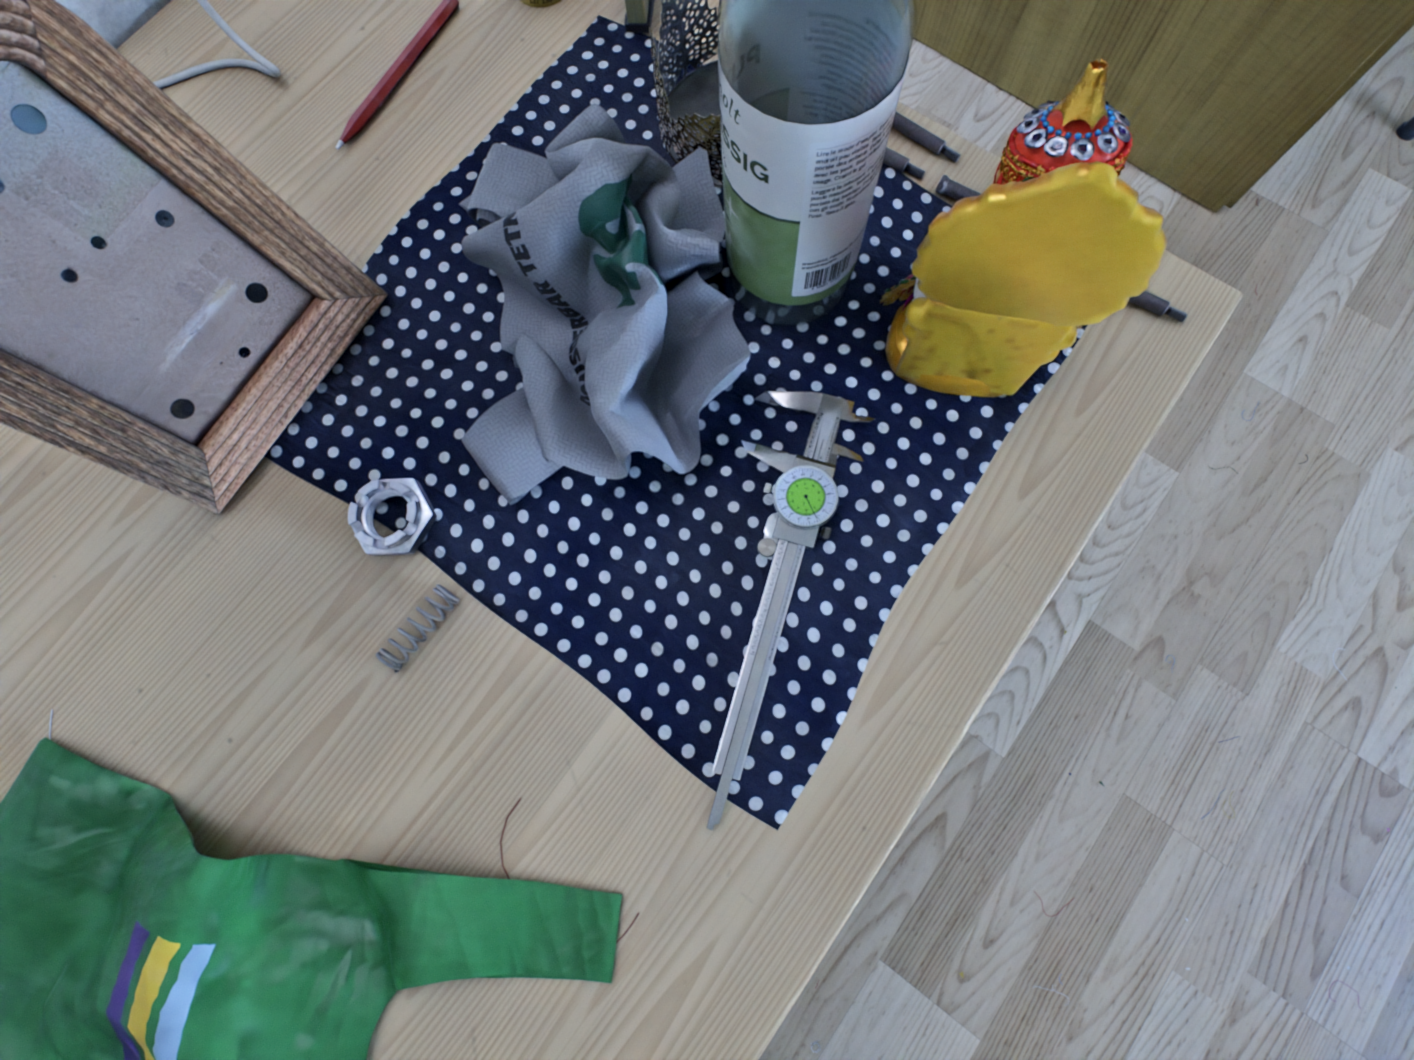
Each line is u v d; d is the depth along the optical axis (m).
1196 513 1.347
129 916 0.361
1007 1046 1.141
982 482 0.443
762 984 0.378
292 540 0.445
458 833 0.400
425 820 0.403
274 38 0.545
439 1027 0.377
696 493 0.446
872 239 0.487
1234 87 1.288
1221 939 1.170
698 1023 0.374
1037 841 1.214
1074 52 1.422
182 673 0.427
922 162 0.502
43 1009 0.379
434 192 0.505
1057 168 0.283
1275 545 1.328
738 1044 0.371
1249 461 1.370
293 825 0.404
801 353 0.467
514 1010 0.378
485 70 0.532
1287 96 1.246
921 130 0.497
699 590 0.430
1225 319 0.467
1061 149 0.291
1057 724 1.260
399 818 0.403
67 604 0.439
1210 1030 1.139
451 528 0.444
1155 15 1.278
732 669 0.418
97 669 0.429
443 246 0.495
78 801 0.398
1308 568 1.316
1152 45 1.320
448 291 0.486
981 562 0.431
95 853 0.398
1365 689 1.261
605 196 0.400
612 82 0.526
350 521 0.429
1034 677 1.281
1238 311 1.448
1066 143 0.291
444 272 0.489
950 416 0.453
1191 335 0.464
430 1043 0.375
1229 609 1.302
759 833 0.396
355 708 0.419
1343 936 1.167
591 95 0.523
